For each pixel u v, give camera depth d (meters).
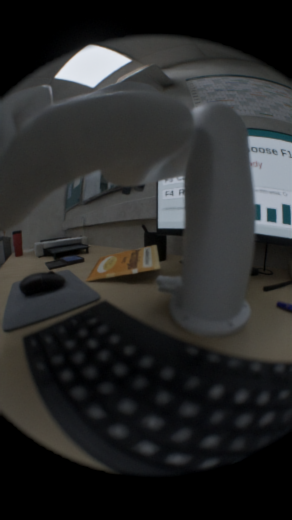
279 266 0.333
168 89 0.339
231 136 0.082
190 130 0.079
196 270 0.136
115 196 0.732
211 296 0.127
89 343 0.089
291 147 0.105
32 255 0.565
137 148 0.079
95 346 0.087
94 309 0.147
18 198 0.050
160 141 0.080
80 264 0.409
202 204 0.118
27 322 0.099
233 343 0.103
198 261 0.132
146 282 0.280
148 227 0.633
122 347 0.090
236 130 0.078
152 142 0.078
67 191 1.187
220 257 0.117
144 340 0.104
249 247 0.113
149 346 0.097
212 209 0.112
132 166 0.110
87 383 0.052
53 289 0.206
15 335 0.070
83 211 0.996
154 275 0.323
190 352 0.083
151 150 0.087
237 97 0.181
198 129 0.092
